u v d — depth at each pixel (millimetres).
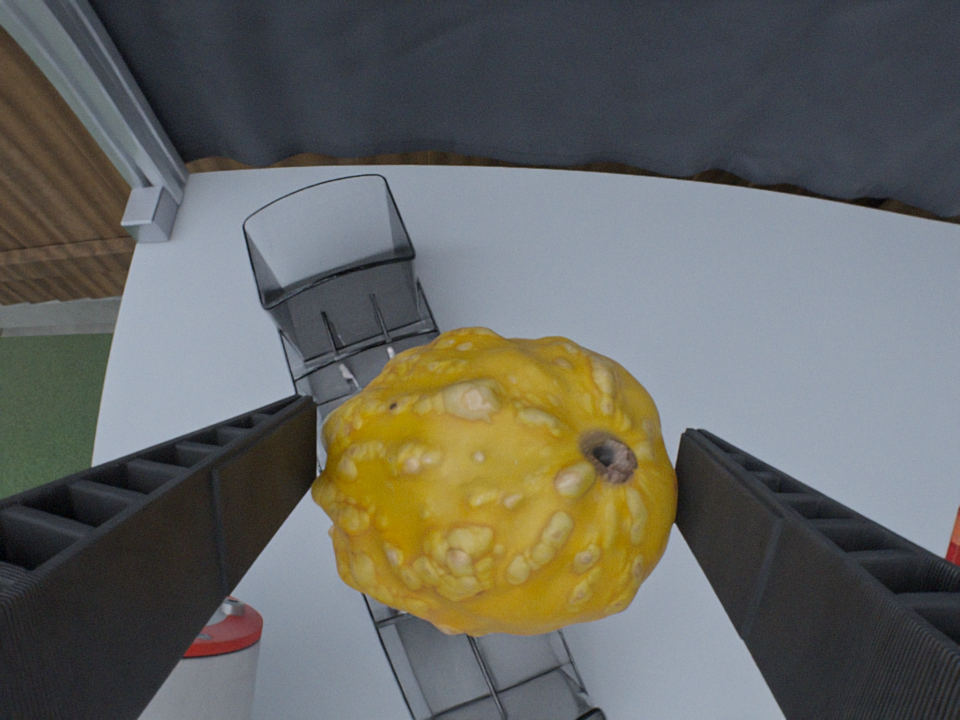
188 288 322
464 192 352
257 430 78
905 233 367
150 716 89
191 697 99
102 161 679
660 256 343
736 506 72
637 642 265
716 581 75
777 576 59
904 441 307
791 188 804
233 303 320
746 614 63
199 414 296
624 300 331
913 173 341
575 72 281
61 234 847
